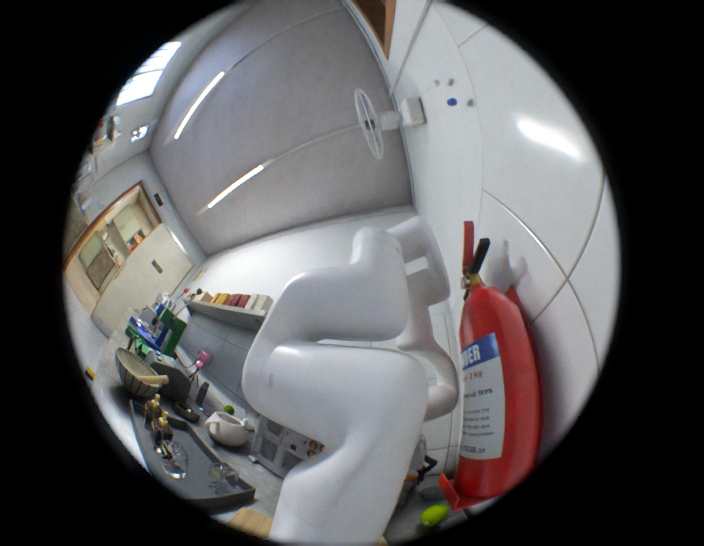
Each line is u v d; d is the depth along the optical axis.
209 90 0.532
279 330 0.144
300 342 0.137
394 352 0.109
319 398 0.079
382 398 0.071
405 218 1.112
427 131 0.402
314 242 1.267
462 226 0.364
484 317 0.139
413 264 0.770
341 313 0.152
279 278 1.060
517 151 0.084
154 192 1.234
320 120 0.898
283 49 0.387
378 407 0.067
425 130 0.416
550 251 0.073
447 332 0.472
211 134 0.940
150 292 1.238
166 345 0.393
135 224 1.594
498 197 0.171
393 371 0.086
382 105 0.744
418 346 0.255
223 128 0.913
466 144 0.211
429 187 0.625
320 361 0.104
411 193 1.191
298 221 1.621
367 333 0.149
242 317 0.655
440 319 0.519
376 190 1.247
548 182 0.052
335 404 0.074
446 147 0.315
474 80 0.070
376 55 0.385
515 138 0.075
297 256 1.194
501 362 0.091
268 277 1.118
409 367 0.089
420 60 0.149
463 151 0.237
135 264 0.993
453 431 0.217
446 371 0.235
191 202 1.622
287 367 0.102
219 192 1.472
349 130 0.933
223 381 0.551
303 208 1.501
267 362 0.108
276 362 0.107
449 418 0.257
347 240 1.130
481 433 0.054
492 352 0.106
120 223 1.092
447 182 0.399
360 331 0.151
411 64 0.200
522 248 0.132
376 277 0.160
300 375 0.095
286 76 0.605
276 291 0.965
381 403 0.068
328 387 0.084
